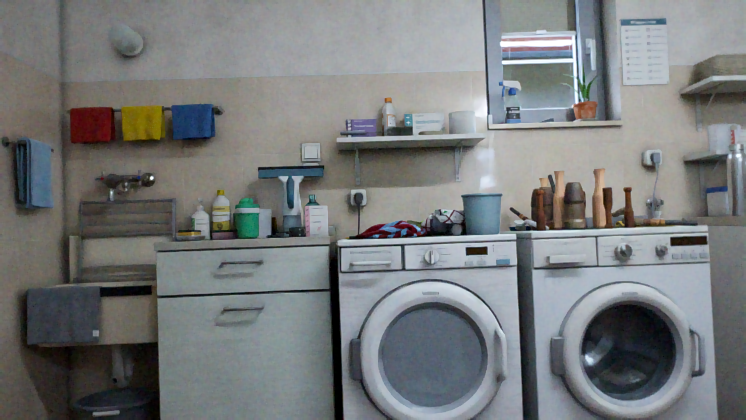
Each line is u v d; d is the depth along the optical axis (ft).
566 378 6.156
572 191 6.484
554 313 6.259
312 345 6.589
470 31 8.421
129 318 6.980
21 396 6.961
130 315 6.979
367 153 8.320
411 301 6.151
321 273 6.616
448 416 6.128
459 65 8.401
